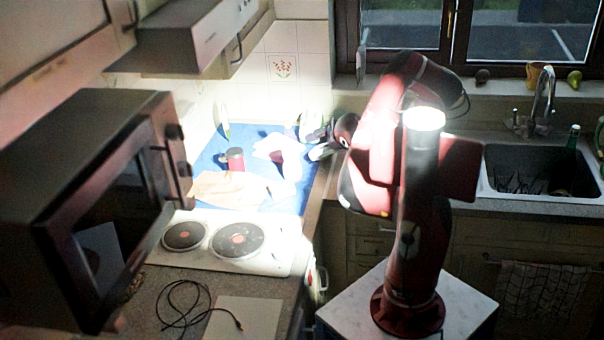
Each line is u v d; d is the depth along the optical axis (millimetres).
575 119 2121
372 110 1364
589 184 1908
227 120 2199
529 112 2142
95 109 1016
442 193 1144
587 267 1787
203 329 1397
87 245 828
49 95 805
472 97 2139
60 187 790
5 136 721
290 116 2379
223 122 2188
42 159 864
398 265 1244
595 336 2109
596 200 1758
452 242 1885
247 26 1757
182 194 1058
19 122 746
